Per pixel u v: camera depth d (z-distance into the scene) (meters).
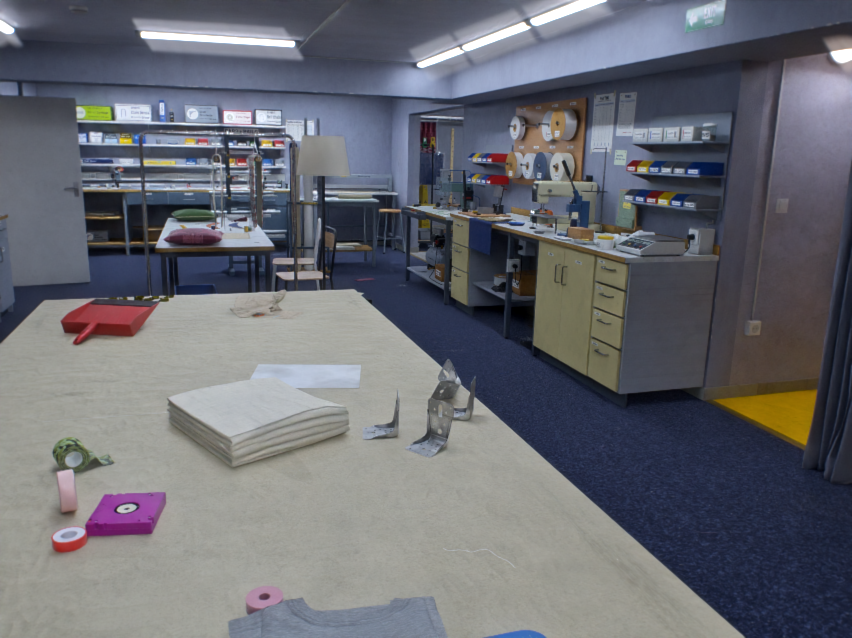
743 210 4.105
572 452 3.515
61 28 5.345
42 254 7.345
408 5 4.300
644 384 4.167
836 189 4.281
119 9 4.584
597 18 4.503
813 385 4.568
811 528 2.822
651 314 4.072
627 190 4.880
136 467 1.360
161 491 1.268
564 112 5.515
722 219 4.099
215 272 8.444
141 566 1.037
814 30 2.974
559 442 3.635
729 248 4.135
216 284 7.690
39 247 7.318
